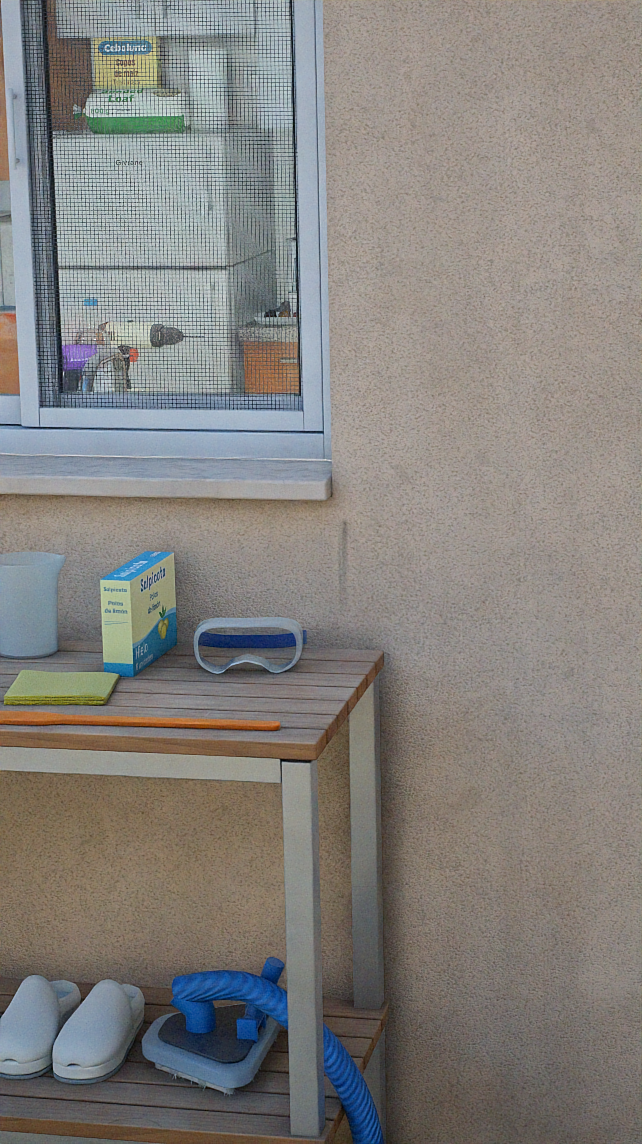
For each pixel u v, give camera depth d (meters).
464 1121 3.691
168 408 3.738
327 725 3.145
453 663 3.533
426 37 3.341
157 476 3.541
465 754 3.560
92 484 3.551
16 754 3.171
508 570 3.484
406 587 3.522
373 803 3.541
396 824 3.607
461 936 3.625
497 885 3.595
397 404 3.464
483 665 3.524
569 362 3.399
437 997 3.655
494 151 3.356
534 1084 3.654
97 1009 3.442
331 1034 3.310
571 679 3.501
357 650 3.518
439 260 3.406
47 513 3.614
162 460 3.671
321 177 3.550
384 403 3.468
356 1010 3.609
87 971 3.769
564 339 3.393
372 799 3.540
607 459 3.418
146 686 3.349
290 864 3.124
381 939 3.612
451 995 3.650
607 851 3.547
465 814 3.581
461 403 3.445
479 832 3.582
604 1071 3.625
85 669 3.445
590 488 3.433
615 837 3.540
